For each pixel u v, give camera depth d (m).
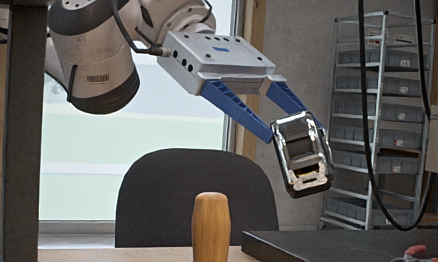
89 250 0.920
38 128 0.510
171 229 1.459
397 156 5.040
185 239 1.471
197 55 0.723
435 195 5.655
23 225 0.518
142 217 1.427
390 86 4.638
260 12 4.883
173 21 0.783
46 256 0.867
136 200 1.423
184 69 0.737
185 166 1.480
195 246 0.424
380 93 4.576
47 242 4.456
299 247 0.887
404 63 4.653
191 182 1.486
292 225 5.374
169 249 0.963
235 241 1.510
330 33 5.233
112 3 0.764
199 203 0.421
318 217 5.454
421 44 0.677
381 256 0.862
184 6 0.778
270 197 1.541
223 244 0.422
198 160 1.494
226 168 1.514
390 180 5.668
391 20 5.429
